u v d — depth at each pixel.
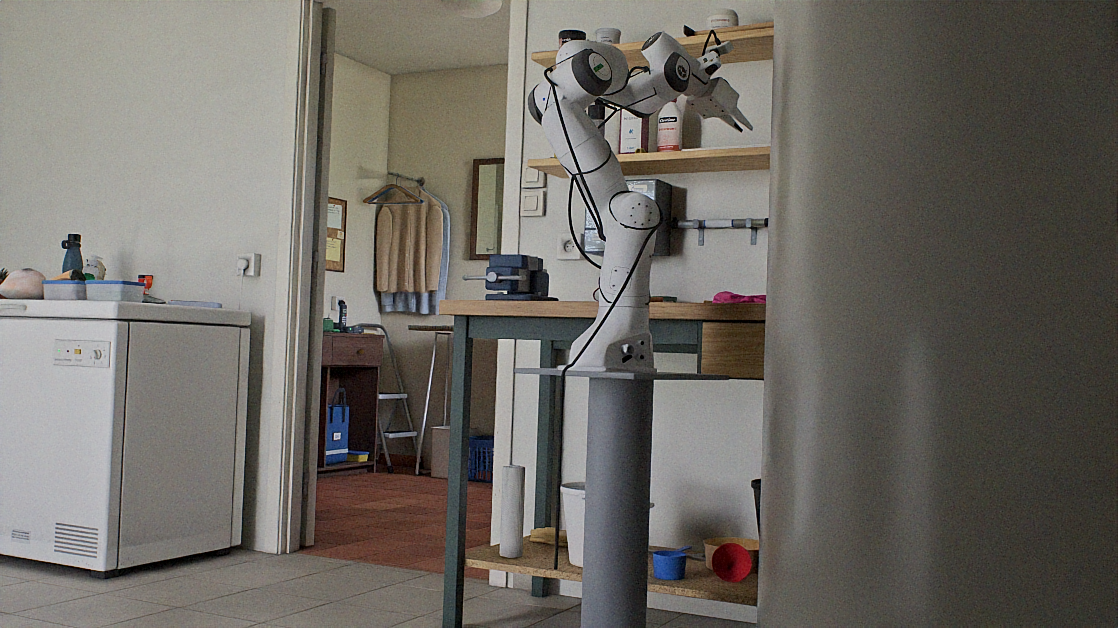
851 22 0.339
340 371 6.693
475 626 2.992
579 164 2.385
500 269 2.835
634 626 2.358
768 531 0.404
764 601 0.407
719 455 3.209
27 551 3.525
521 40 3.559
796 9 0.386
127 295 3.615
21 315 3.592
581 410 3.415
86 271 3.915
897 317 0.309
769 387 0.412
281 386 3.939
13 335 3.603
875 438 0.315
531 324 2.872
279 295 3.962
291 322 3.954
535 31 3.551
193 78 4.217
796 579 0.363
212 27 4.185
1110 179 0.252
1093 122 0.256
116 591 3.256
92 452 3.414
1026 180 0.270
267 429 3.974
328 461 6.270
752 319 2.565
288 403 3.946
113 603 3.108
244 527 4.001
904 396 0.304
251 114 4.077
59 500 3.470
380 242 6.964
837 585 0.332
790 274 0.381
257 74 4.073
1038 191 0.267
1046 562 0.260
